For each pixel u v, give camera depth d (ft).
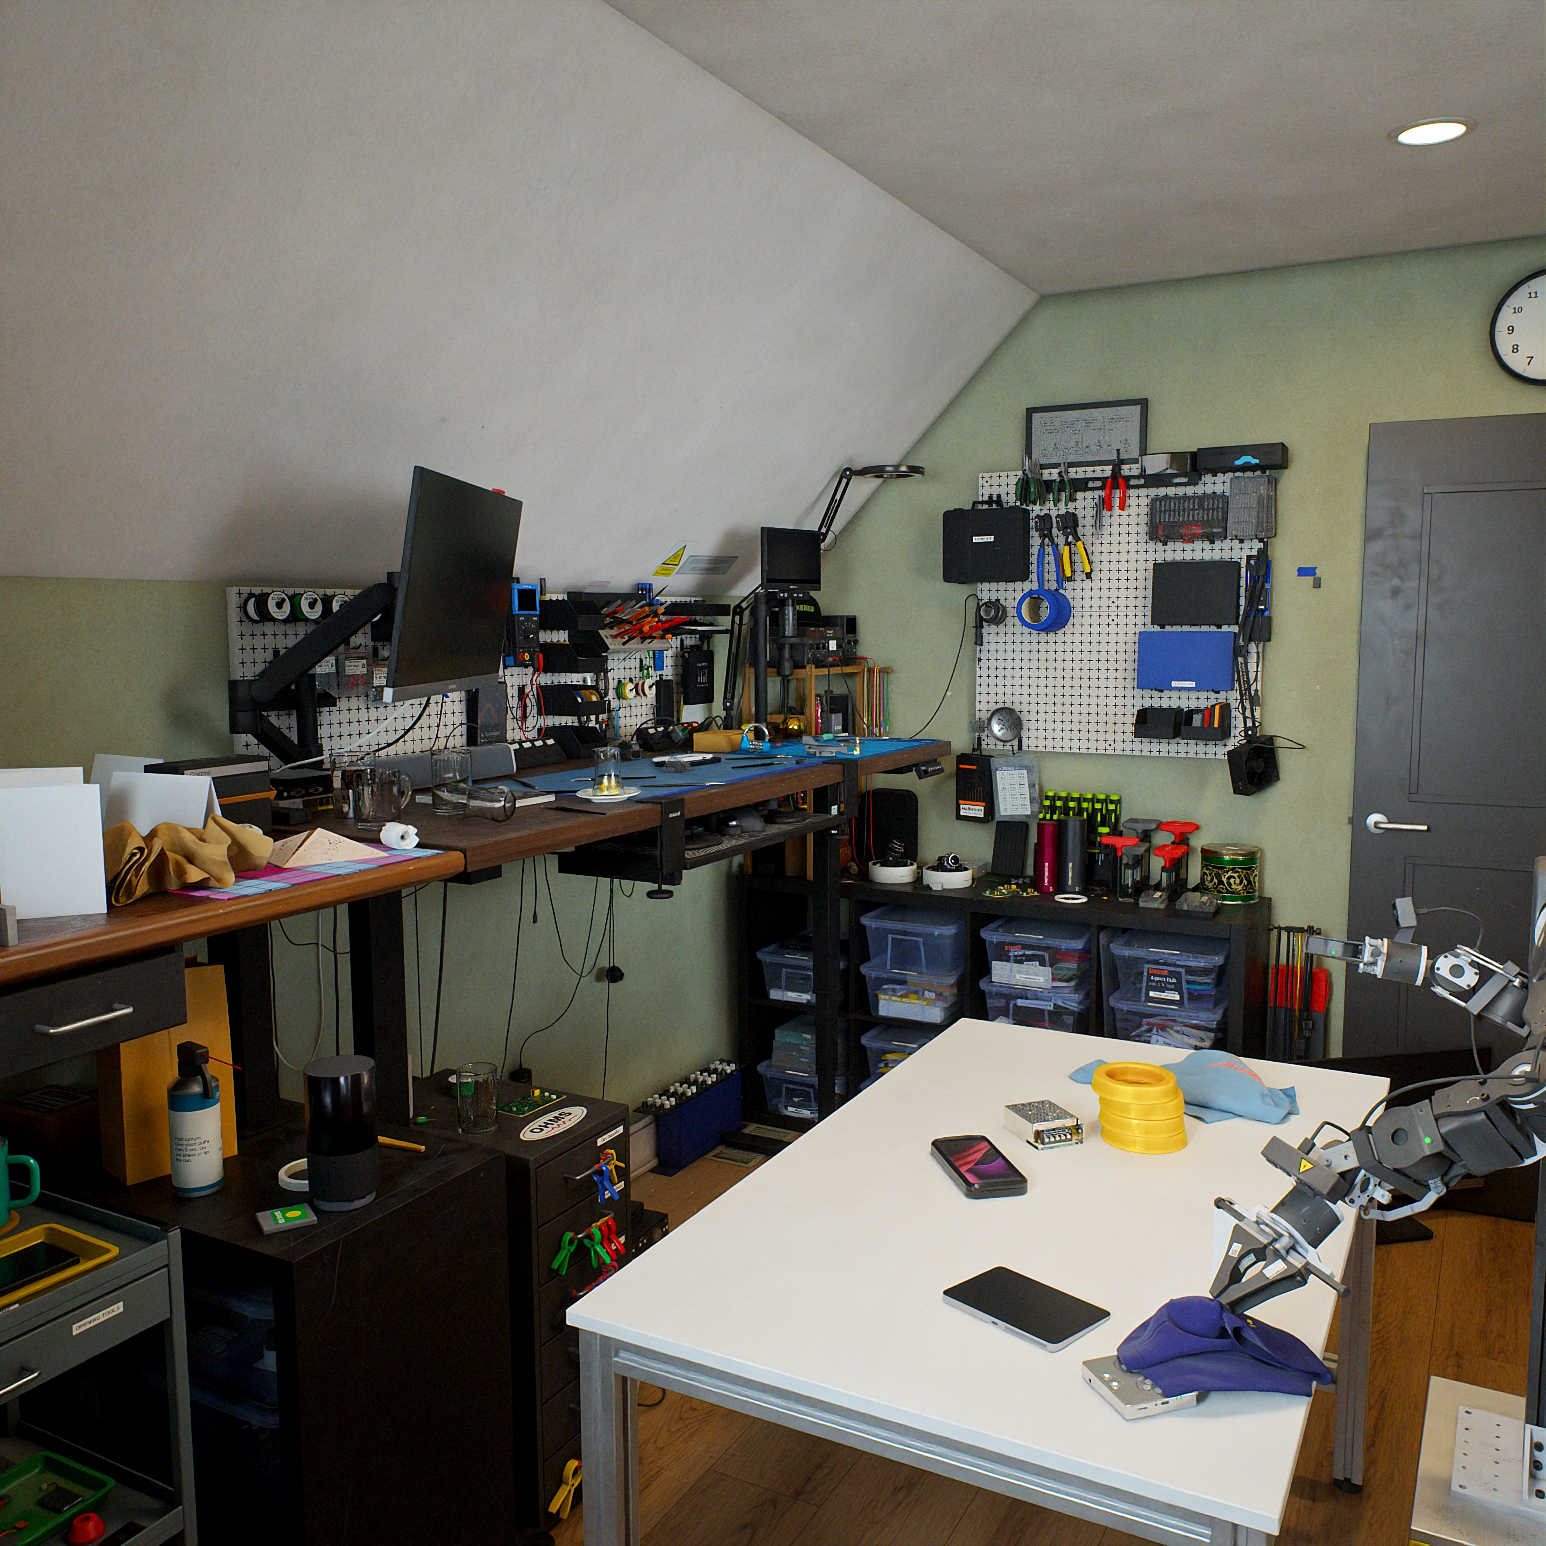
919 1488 7.838
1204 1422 4.368
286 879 5.698
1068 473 12.647
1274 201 9.805
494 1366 6.430
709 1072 12.991
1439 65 7.402
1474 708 11.010
